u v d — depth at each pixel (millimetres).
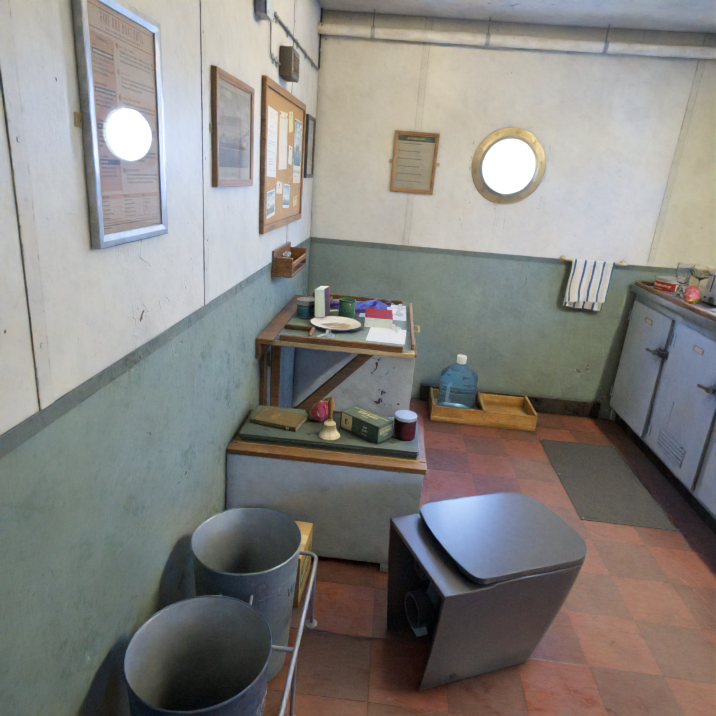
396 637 1810
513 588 1541
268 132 2132
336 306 2940
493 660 1684
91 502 1087
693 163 3201
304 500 2052
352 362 2559
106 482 1139
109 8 970
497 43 3009
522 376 3665
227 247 1794
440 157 3289
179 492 1574
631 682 1726
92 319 1022
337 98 3233
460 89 3171
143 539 1357
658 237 3334
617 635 1901
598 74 3099
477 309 3550
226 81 1607
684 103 3113
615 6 2680
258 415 2180
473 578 1495
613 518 2565
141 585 1375
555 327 3549
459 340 3622
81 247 965
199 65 1418
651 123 3154
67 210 915
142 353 1235
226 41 1603
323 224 3459
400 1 2847
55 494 962
